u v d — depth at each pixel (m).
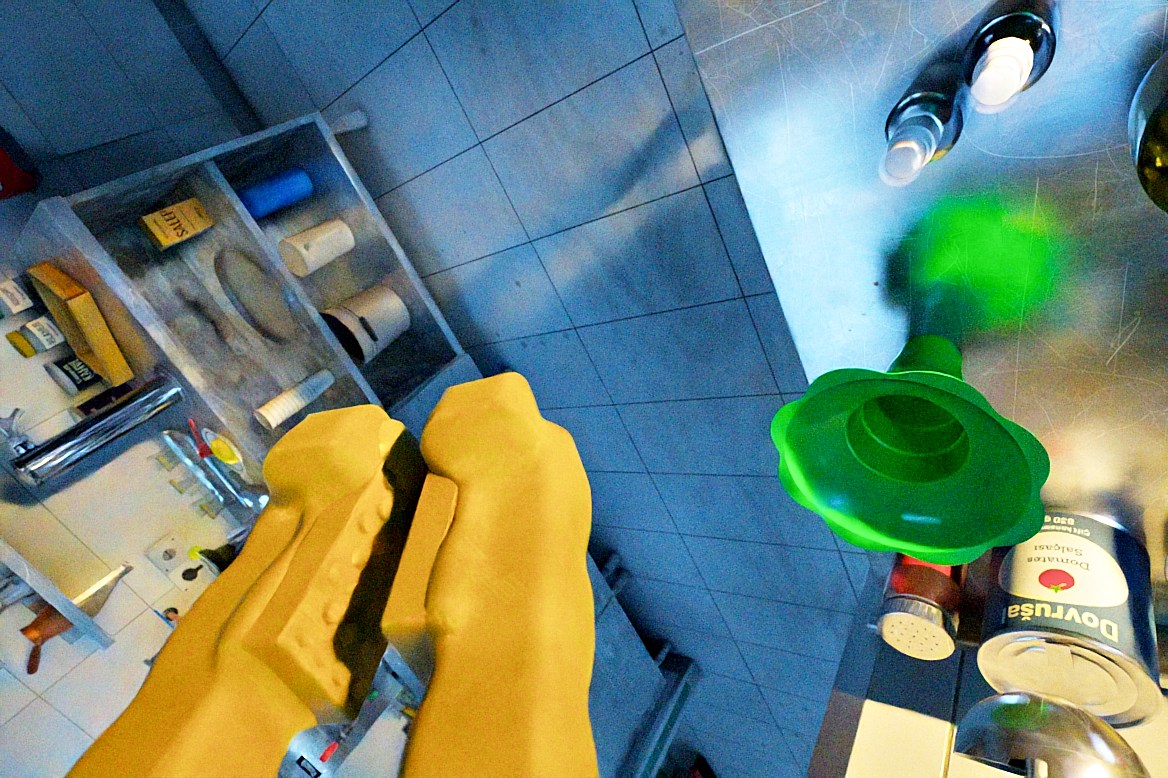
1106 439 0.425
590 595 0.076
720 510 2.097
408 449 0.094
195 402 1.492
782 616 2.268
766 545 2.078
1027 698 0.306
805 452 0.418
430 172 1.876
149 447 1.863
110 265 1.328
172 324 1.912
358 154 1.999
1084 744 0.278
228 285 1.873
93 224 1.624
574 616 0.067
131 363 1.585
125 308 1.354
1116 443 0.423
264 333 1.921
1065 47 0.321
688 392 1.850
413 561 0.071
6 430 1.286
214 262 1.797
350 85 1.838
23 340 1.578
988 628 0.440
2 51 1.677
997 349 0.428
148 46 1.934
